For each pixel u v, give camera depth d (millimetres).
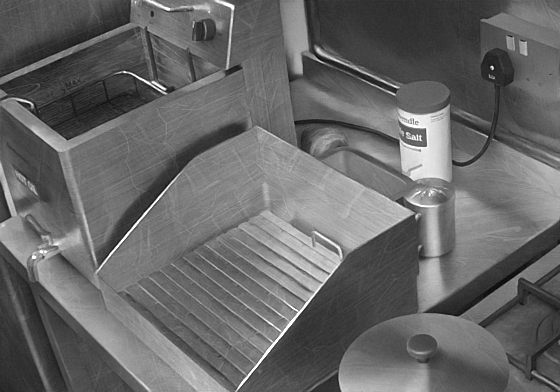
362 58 1769
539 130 1525
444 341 1071
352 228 1346
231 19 1341
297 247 1405
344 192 1320
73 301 1350
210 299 1314
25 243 1468
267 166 1444
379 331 1097
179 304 1338
